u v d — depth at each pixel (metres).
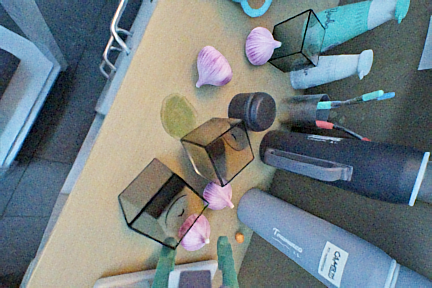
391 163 0.232
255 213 0.354
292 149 0.337
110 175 0.220
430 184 0.215
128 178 0.235
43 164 0.829
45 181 0.845
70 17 0.794
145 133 0.238
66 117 0.846
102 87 0.912
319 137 0.320
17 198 0.800
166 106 0.249
